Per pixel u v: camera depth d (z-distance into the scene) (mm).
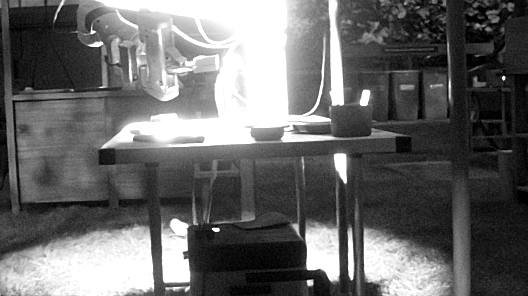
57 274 3948
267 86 2419
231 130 2246
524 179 5586
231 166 5446
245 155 1730
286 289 2433
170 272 3919
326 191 6696
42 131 6005
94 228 5021
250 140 1817
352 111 1792
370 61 20231
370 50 18691
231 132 2151
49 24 14752
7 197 6970
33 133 6001
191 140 1792
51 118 6005
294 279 2056
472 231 4747
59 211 5894
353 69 19007
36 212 6076
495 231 4629
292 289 2434
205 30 16570
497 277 3493
